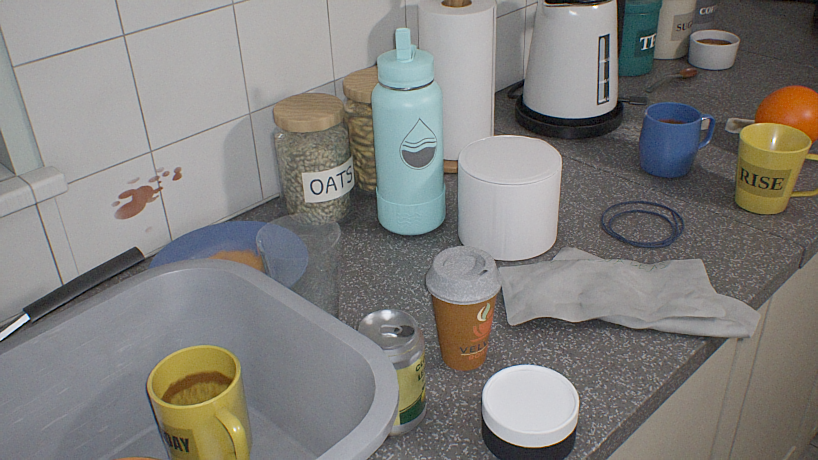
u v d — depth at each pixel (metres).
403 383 0.740
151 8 0.941
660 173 1.183
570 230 1.079
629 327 0.908
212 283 0.778
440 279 0.796
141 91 0.971
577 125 1.301
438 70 1.158
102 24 0.907
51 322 0.712
